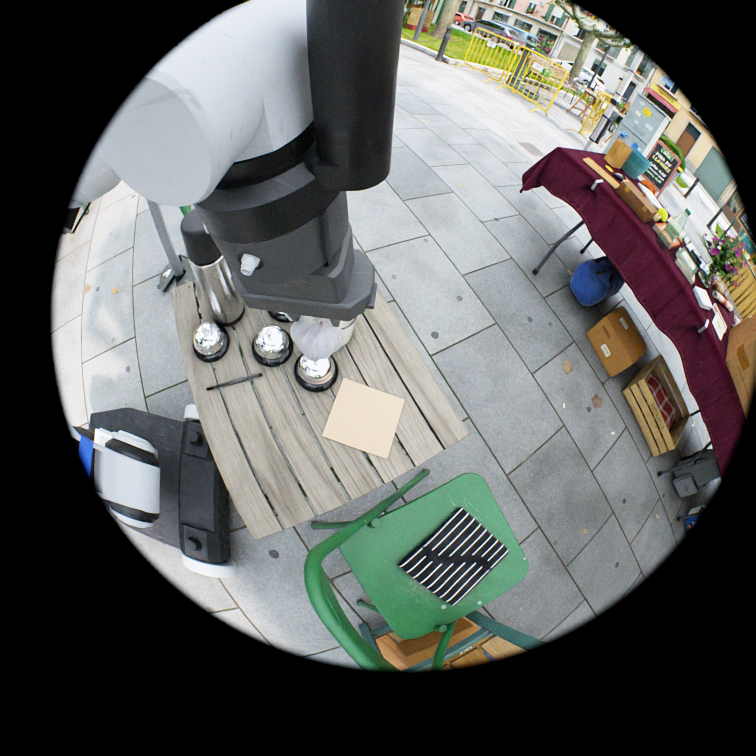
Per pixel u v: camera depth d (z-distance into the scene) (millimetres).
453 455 1164
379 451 548
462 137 2589
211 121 60
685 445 1438
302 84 98
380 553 557
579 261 2025
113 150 61
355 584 813
